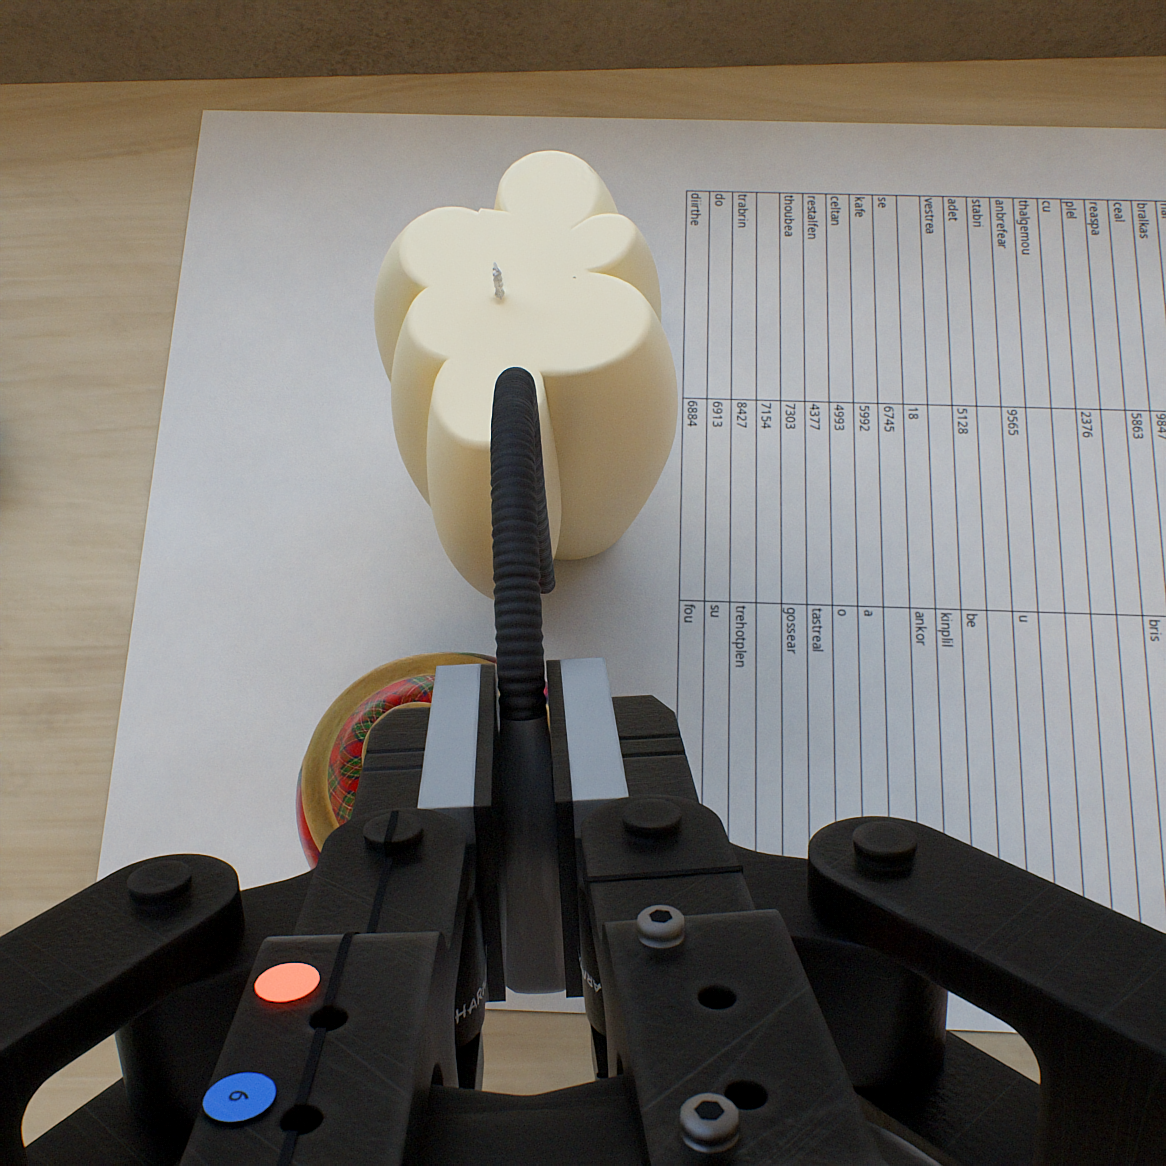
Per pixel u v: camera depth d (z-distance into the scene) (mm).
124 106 463
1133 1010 89
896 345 428
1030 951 96
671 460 419
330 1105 77
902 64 459
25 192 454
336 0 522
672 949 90
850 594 405
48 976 99
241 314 438
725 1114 73
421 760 139
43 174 456
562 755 130
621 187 448
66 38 542
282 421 426
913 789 388
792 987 85
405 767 139
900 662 399
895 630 402
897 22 537
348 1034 83
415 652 404
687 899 104
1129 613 401
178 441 425
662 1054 80
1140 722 392
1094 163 445
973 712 394
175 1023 106
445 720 139
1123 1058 88
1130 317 429
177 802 393
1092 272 434
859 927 105
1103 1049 89
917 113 453
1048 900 102
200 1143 75
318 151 455
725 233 442
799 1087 77
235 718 399
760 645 401
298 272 442
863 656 400
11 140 460
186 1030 106
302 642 406
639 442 314
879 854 106
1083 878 380
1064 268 435
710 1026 82
